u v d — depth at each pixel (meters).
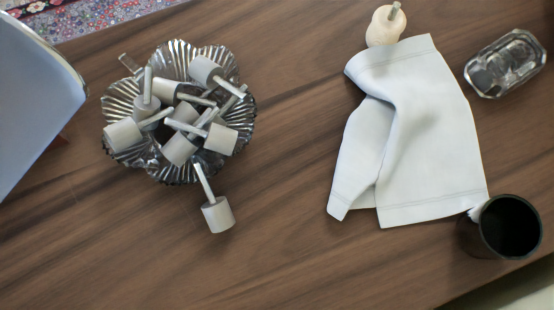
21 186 0.468
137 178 0.476
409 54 0.520
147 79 0.438
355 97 0.512
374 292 0.456
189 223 0.466
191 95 0.473
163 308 0.443
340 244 0.468
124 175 0.476
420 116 0.481
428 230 0.476
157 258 0.455
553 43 0.543
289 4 0.540
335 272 0.460
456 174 0.491
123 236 0.459
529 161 0.501
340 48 0.528
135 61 0.511
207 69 0.460
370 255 0.466
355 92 0.514
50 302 0.440
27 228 0.457
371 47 0.501
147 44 0.517
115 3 1.399
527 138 0.509
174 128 0.476
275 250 0.463
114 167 0.478
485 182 0.491
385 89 0.473
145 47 0.516
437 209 0.479
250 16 0.533
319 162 0.490
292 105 0.506
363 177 0.466
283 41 0.526
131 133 0.434
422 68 0.520
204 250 0.459
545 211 0.487
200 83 0.475
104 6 1.394
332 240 0.468
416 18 0.543
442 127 0.504
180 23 0.526
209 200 0.445
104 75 0.505
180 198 0.472
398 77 0.501
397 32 0.477
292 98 0.508
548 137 0.510
